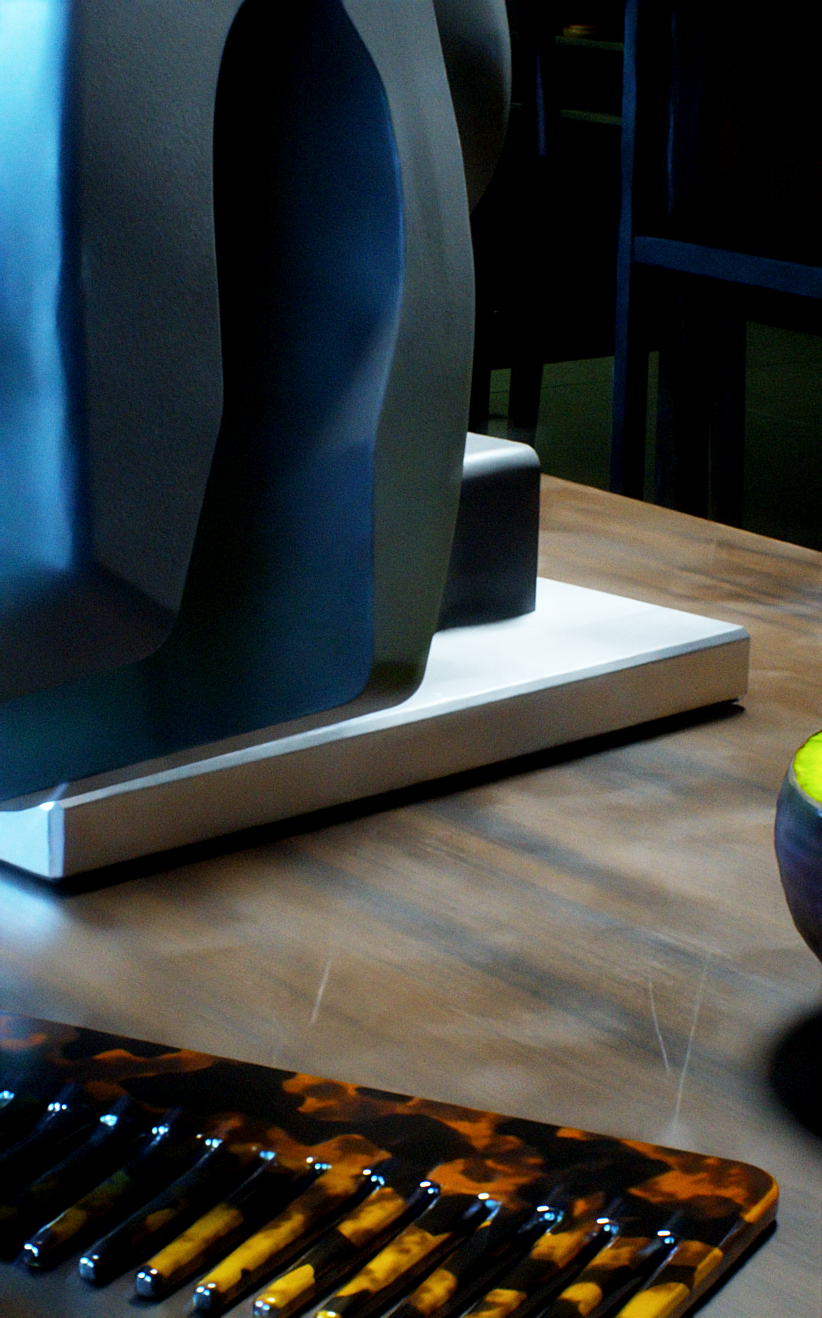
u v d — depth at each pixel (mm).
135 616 320
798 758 403
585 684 522
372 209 368
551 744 519
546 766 517
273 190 375
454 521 372
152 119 326
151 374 323
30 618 318
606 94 6624
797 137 5718
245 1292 331
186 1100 370
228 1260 331
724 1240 336
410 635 362
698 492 3458
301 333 370
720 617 615
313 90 372
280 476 362
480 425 3878
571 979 423
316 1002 413
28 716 378
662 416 3758
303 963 427
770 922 446
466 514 545
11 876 459
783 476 4590
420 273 368
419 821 488
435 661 524
